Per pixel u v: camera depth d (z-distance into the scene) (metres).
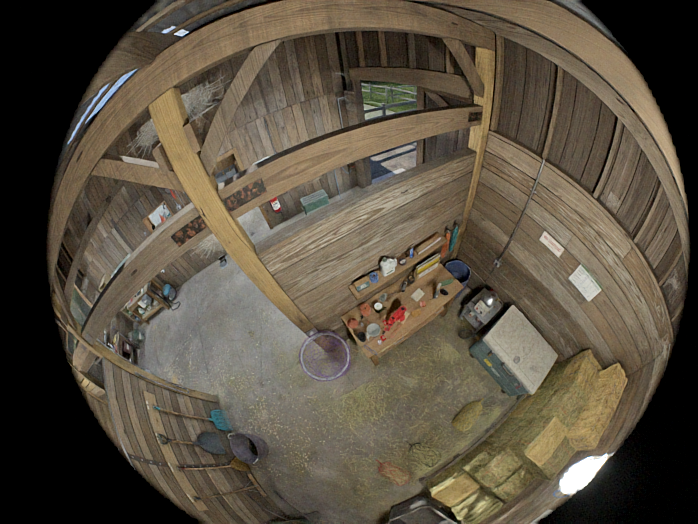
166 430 0.741
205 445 1.137
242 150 3.211
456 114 1.383
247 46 0.472
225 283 3.789
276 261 1.351
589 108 0.654
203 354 2.763
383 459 1.744
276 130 3.364
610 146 0.637
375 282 2.013
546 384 1.568
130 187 1.902
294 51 2.447
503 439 1.269
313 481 1.470
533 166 1.452
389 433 2.012
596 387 0.789
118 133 0.274
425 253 2.181
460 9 0.872
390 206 1.654
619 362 0.690
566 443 0.564
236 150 3.122
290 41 2.256
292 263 1.447
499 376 2.000
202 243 3.736
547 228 1.589
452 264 3.122
